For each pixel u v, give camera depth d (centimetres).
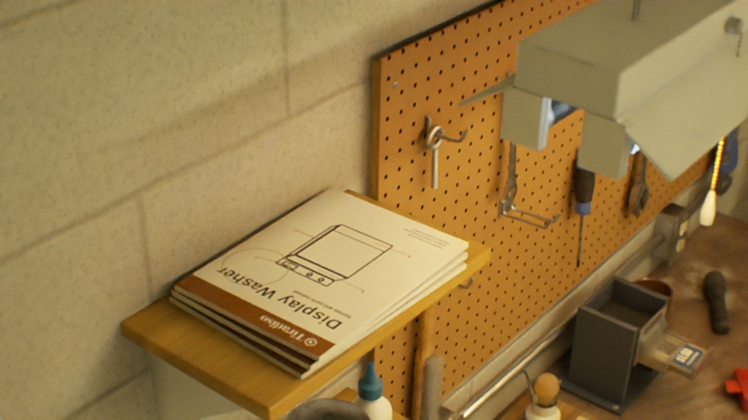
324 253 113.4
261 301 106.0
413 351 152.1
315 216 119.4
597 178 182.5
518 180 159.3
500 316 170.9
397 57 124.2
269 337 102.1
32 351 98.2
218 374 99.8
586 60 81.1
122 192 100.5
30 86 87.8
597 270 203.6
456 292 156.1
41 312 97.5
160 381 112.0
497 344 173.7
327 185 126.0
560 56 82.1
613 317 191.5
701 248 236.3
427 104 132.7
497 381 179.1
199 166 107.7
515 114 87.1
